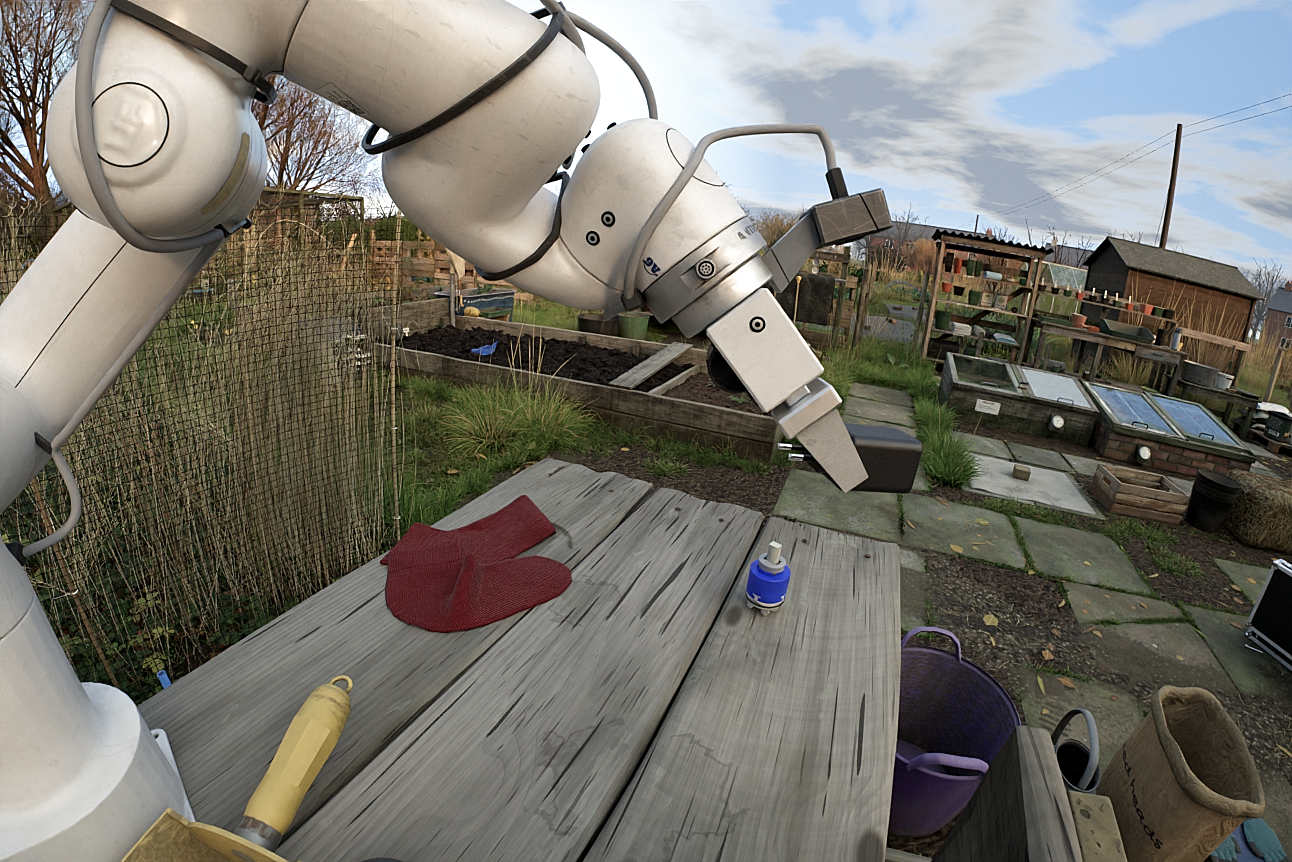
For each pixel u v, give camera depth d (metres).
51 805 0.153
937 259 6.009
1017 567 2.048
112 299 0.220
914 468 0.315
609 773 0.328
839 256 5.782
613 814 0.302
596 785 0.318
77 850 0.151
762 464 2.922
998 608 1.778
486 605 0.480
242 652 0.373
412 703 0.364
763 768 0.339
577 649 0.443
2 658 0.143
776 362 0.271
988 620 1.710
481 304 5.302
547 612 0.486
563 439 2.982
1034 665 1.470
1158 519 2.482
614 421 3.260
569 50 0.210
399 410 3.327
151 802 0.201
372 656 0.402
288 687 0.351
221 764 0.274
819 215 0.271
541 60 0.199
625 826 0.291
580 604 0.505
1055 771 0.134
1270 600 1.372
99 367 0.229
